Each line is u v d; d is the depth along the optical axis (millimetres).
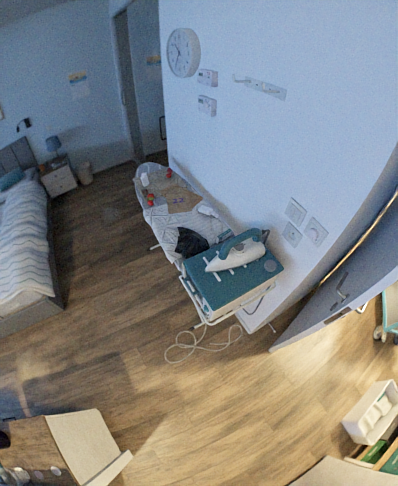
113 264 2020
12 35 773
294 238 784
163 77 1076
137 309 1760
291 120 535
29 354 1425
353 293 689
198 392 1366
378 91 251
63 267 1989
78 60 1563
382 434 786
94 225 2321
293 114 516
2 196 1857
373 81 245
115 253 2095
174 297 1831
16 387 1205
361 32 175
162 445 1098
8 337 1483
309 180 593
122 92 2175
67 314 1697
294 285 886
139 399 1318
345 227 535
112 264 2019
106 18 1252
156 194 1264
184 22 611
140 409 1270
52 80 1585
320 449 963
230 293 752
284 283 953
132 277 1940
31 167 2236
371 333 1527
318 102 417
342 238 656
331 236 601
